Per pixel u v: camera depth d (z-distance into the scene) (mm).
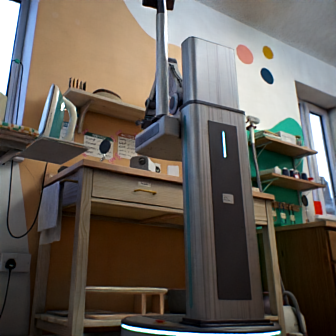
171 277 2431
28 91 2314
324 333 2329
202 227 1298
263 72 3660
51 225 1756
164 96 1582
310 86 4034
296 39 4079
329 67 4373
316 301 2412
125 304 2215
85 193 1719
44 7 2566
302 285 2514
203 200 1334
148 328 1213
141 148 1644
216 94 1548
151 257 2401
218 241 1301
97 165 1773
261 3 3671
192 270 1269
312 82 4075
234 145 1475
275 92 3661
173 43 3123
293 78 3904
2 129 1414
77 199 1731
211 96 1533
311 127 4220
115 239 2310
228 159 1439
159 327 1193
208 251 1274
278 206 3148
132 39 2898
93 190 1747
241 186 1422
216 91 1554
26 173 2150
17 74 2592
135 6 3026
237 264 1302
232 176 1420
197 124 1439
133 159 2203
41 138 1516
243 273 1300
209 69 1579
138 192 1870
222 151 1440
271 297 2152
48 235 1840
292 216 3147
